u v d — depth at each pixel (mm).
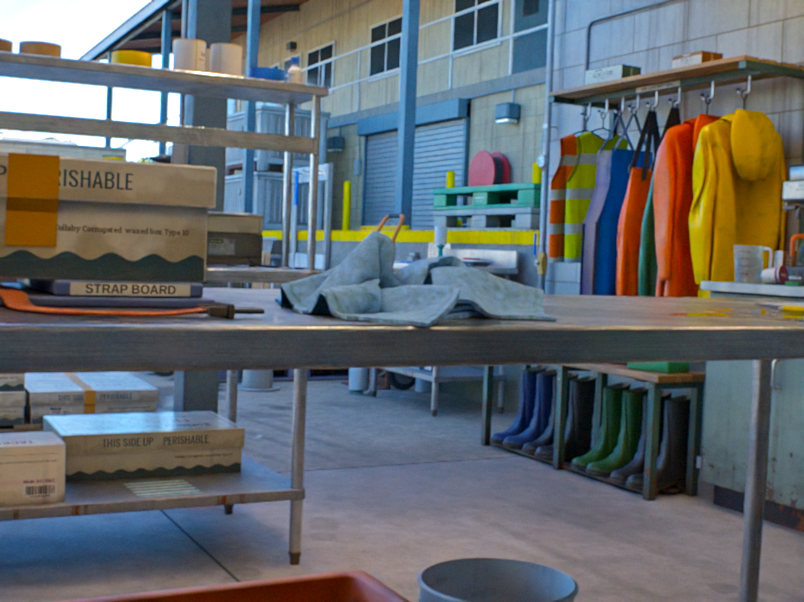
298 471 3106
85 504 2821
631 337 1058
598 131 5693
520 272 6343
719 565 3272
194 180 1070
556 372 5163
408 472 4518
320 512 3768
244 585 1459
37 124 2694
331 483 4246
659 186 4494
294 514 3111
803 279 3836
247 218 3292
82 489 2984
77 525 3449
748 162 4297
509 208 6572
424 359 949
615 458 4488
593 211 5078
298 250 9518
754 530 2069
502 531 3602
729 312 1445
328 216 8842
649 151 4884
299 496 3110
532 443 4898
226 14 3931
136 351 828
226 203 17600
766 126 4349
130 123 2805
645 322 1129
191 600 1417
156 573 2984
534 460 4891
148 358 833
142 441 3144
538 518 3800
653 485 4137
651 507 4029
